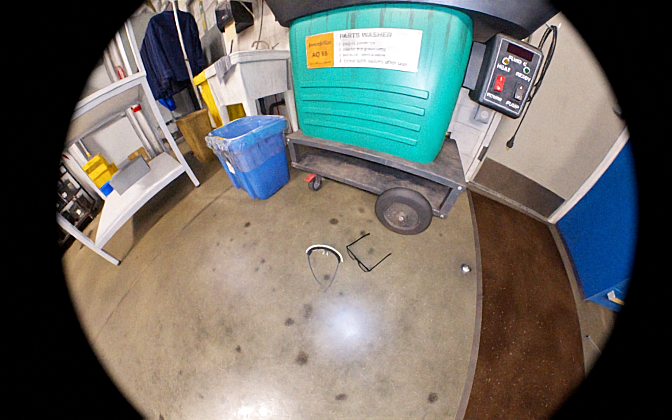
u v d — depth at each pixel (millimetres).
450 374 311
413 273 582
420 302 501
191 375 244
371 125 524
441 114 399
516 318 383
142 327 281
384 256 637
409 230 647
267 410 236
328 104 534
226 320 419
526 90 207
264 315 456
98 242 290
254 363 337
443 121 417
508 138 676
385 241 687
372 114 489
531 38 242
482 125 737
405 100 411
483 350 337
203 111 935
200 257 579
